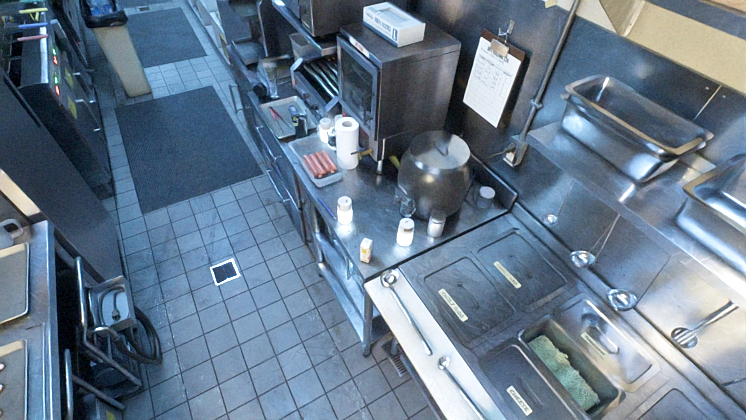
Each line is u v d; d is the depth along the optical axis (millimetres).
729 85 896
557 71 1271
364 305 1673
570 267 1503
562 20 1193
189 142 3249
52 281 1360
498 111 1523
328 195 1720
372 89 1474
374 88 1457
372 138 1634
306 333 2178
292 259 2508
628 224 1244
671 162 866
